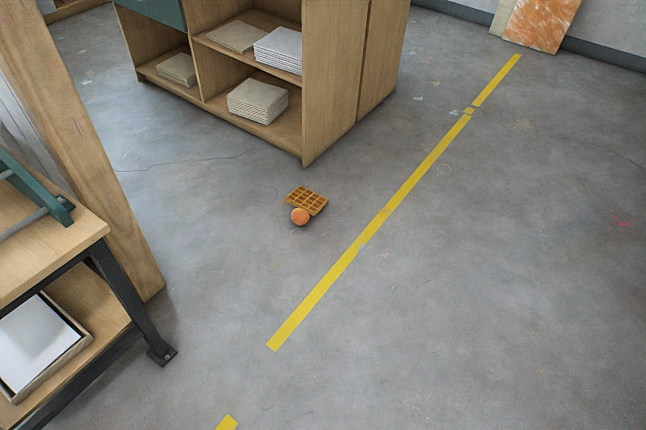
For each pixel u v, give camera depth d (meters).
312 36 1.679
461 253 1.833
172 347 1.503
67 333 1.248
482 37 3.209
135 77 2.691
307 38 1.657
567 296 1.705
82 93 2.554
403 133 2.387
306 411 1.383
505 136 2.397
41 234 0.928
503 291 1.711
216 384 1.431
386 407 1.398
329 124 2.161
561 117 2.538
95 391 1.404
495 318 1.629
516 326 1.609
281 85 2.501
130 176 2.089
